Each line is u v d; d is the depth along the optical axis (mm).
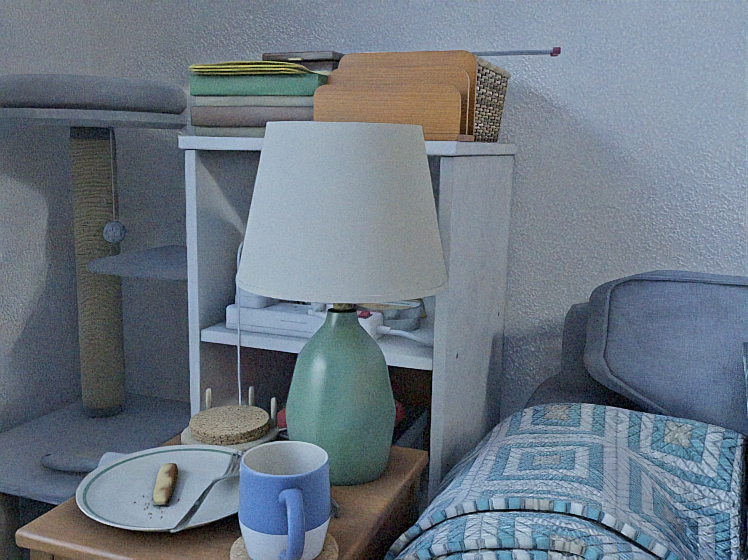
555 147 1313
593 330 1068
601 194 1298
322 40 1437
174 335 1670
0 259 1449
